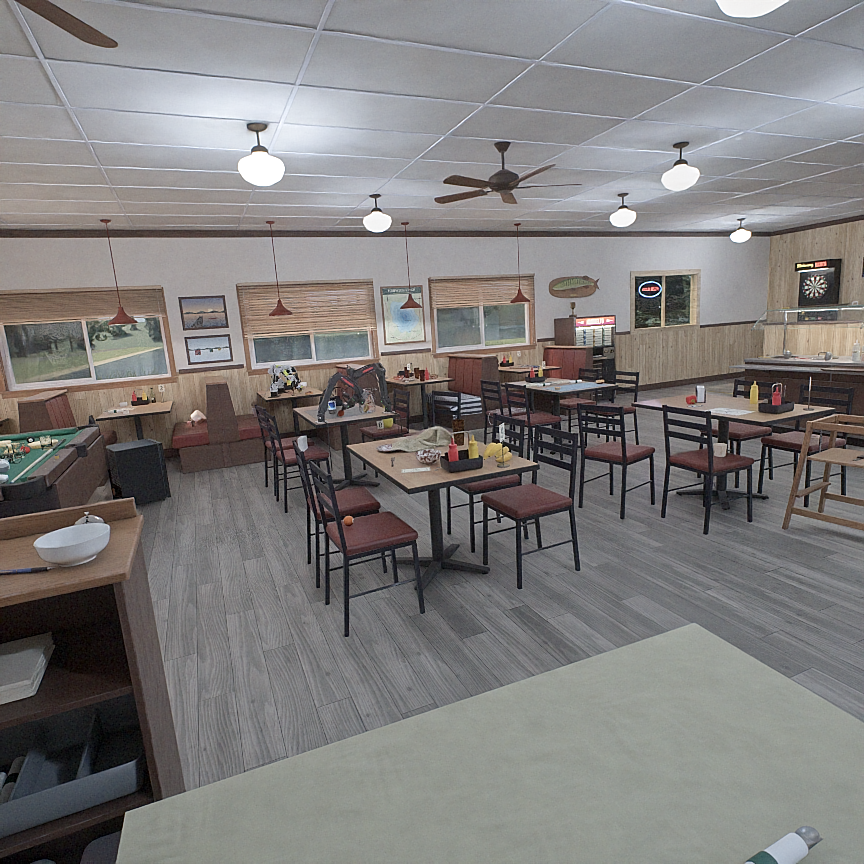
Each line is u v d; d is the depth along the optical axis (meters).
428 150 4.449
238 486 5.701
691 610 2.814
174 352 7.194
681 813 0.882
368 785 0.977
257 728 2.177
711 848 0.822
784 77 3.478
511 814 0.901
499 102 3.574
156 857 0.867
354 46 2.742
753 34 2.892
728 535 3.694
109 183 4.772
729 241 10.796
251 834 0.896
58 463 3.448
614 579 3.193
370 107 3.516
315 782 0.991
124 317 6.316
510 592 3.122
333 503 2.653
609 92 3.531
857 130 4.702
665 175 4.761
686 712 1.101
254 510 4.886
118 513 1.536
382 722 2.164
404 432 5.752
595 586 3.126
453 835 0.871
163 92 3.108
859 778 0.925
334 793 0.965
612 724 1.082
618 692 1.172
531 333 9.325
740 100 3.823
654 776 0.956
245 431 6.565
